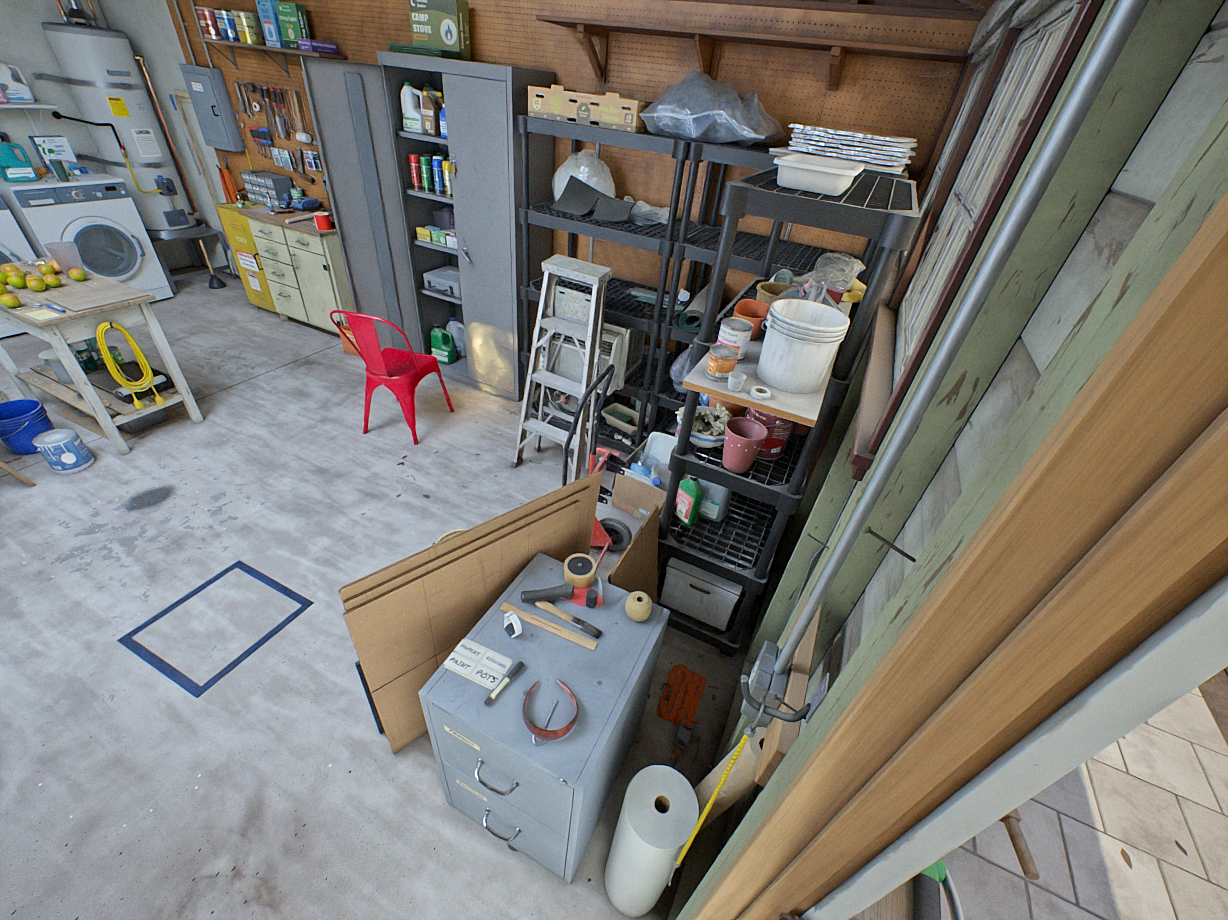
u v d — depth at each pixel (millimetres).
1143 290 273
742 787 1246
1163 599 311
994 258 475
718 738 1936
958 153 1330
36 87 3970
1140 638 329
